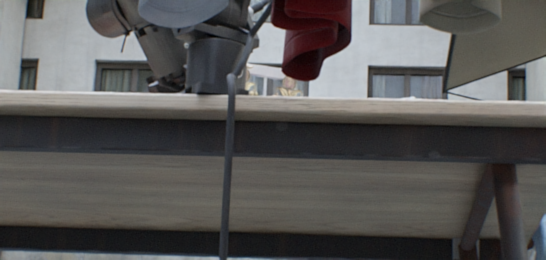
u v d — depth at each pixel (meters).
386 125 1.350
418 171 1.533
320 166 1.530
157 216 1.832
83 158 1.541
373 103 1.327
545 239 1.801
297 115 1.338
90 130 1.369
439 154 1.338
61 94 1.350
